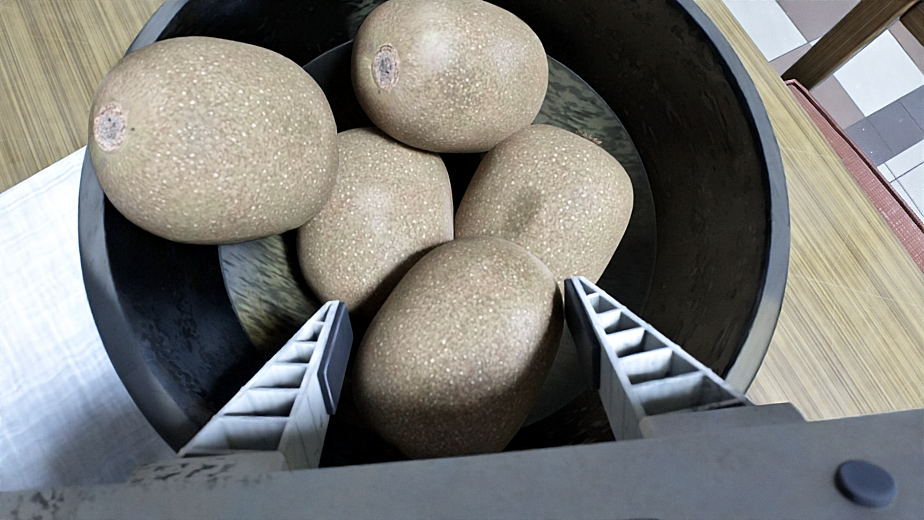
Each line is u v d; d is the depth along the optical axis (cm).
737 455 7.1
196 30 17.0
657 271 19.3
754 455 7.0
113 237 14.7
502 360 13.7
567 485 6.9
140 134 12.5
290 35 19.7
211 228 13.9
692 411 9.9
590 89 21.2
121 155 12.8
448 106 16.3
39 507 7.5
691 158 18.7
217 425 11.1
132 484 7.7
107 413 21.9
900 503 6.1
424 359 13.4
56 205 23.9
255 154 13.6
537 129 18.4
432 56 15.7
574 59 21.0
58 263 23.3
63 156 24.6
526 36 17.8
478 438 13.5
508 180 17.8
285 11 19.0
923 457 6.7
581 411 17.4
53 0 26.6
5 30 26.0
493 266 14.5
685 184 19.0
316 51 20.6
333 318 14.7
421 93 16.1
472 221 18.5
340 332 14.4
